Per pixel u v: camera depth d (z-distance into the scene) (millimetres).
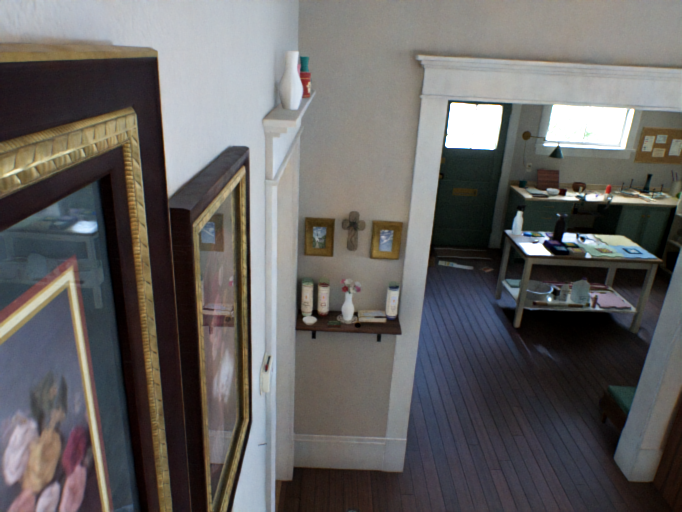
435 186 2507
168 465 530
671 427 3060
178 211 543
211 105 754
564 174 6652
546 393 3983
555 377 4193
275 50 1488
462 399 3861
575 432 3578
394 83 2351
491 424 3613
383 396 2983
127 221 398
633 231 6306
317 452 3110
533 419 3685
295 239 2497
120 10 426
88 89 314
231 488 905
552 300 5043
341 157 2476
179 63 592
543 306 4909
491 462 3271
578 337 4827
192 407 633
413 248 2625
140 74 393
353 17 2251
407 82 2350
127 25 442
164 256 468
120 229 390
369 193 2541
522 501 2993
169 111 564
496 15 2247
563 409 3809
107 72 334
